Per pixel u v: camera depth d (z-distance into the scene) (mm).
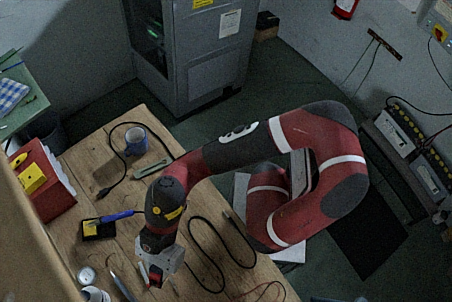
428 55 1262
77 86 1977
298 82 2267
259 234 899
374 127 1874
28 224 190
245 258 1106
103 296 992
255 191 944
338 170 550
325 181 581
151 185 722
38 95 1096
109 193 1145
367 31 1526
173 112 2083
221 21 1393
